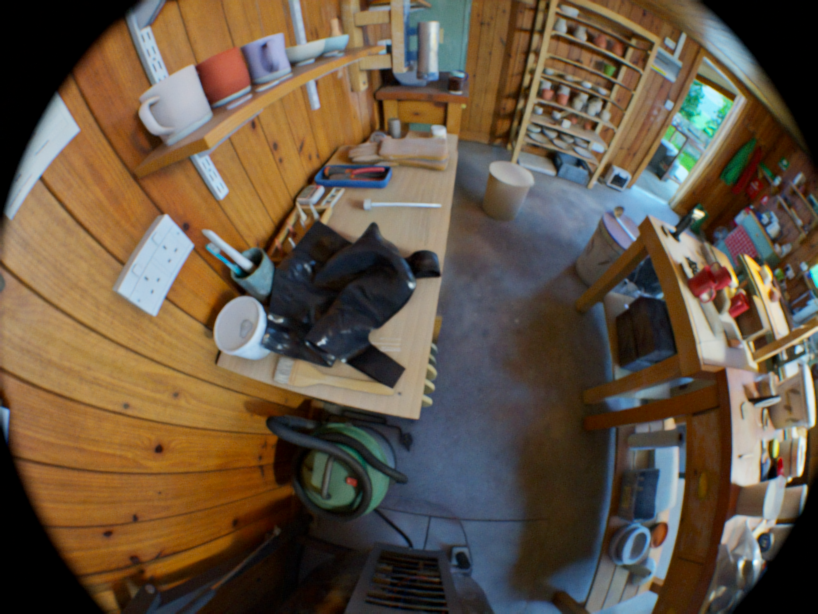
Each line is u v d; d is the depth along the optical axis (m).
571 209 1.774
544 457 1.013
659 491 0.664
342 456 0.600
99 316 0.171
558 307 1.362
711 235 1.828
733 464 0.225
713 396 0.378
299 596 0.389
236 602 0.333
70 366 0.116
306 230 0.564
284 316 0.465
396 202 0.645
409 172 0.713
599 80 1.193
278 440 0.751
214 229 0.395
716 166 1.169
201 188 0.327
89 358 0.152
